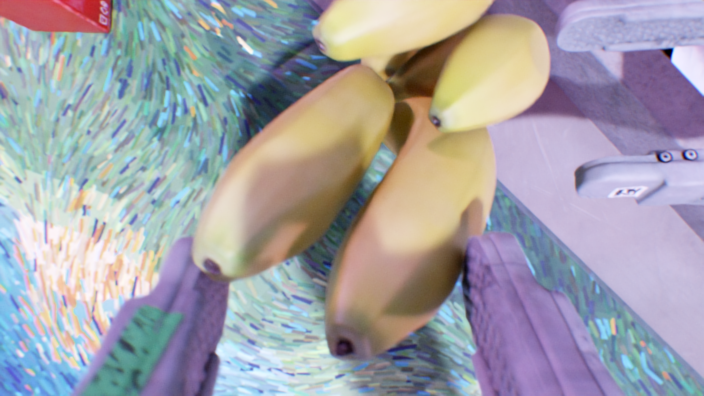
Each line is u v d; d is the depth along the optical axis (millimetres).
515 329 91
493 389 104
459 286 372
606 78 309
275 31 377
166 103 382
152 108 382
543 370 83
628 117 322
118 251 384
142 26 382
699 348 365
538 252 369
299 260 377
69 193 386
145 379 81
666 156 184
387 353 374
